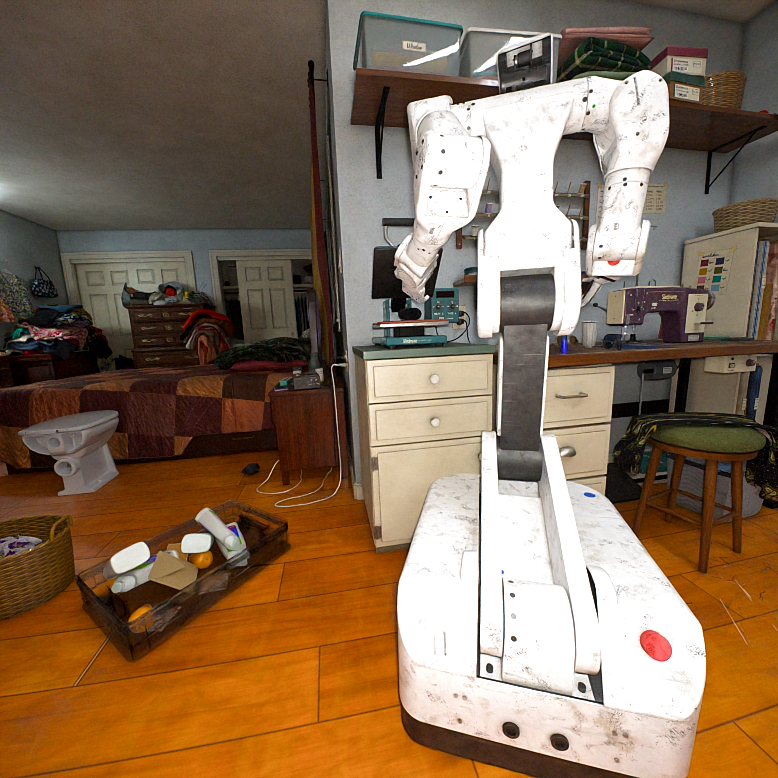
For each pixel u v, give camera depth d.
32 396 2.173
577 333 1.803
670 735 0.502
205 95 2.100
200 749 0.684
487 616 0.585
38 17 1.496
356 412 1.666
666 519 1.406
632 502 1.581
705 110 1.404
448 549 0.731
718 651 0.837
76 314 3.870
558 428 1.178
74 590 1.152
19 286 3.729
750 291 1.536
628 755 0.526
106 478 2.068
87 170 2.917
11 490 1.991
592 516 0.829
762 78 1.634
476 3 1.450
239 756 0.670
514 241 0.757
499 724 0.584
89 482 1.963
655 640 0.517
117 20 1.549
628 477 1.622
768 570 1.098
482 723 0.593
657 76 0.649
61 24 1.542
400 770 0.640
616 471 1.652
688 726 0.497
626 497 1.519
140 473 2.193
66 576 1.160
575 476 1.210
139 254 4.597
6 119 2.173
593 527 0.784
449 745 0.626
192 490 1.916
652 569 0.638
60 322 3.705
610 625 0.555
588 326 1.375
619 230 0.769
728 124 1.508
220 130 2.475
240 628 0.983
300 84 2.054
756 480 1.156
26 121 2.211
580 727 0.542
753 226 1.492
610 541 0.729
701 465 1.407
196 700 0.783
